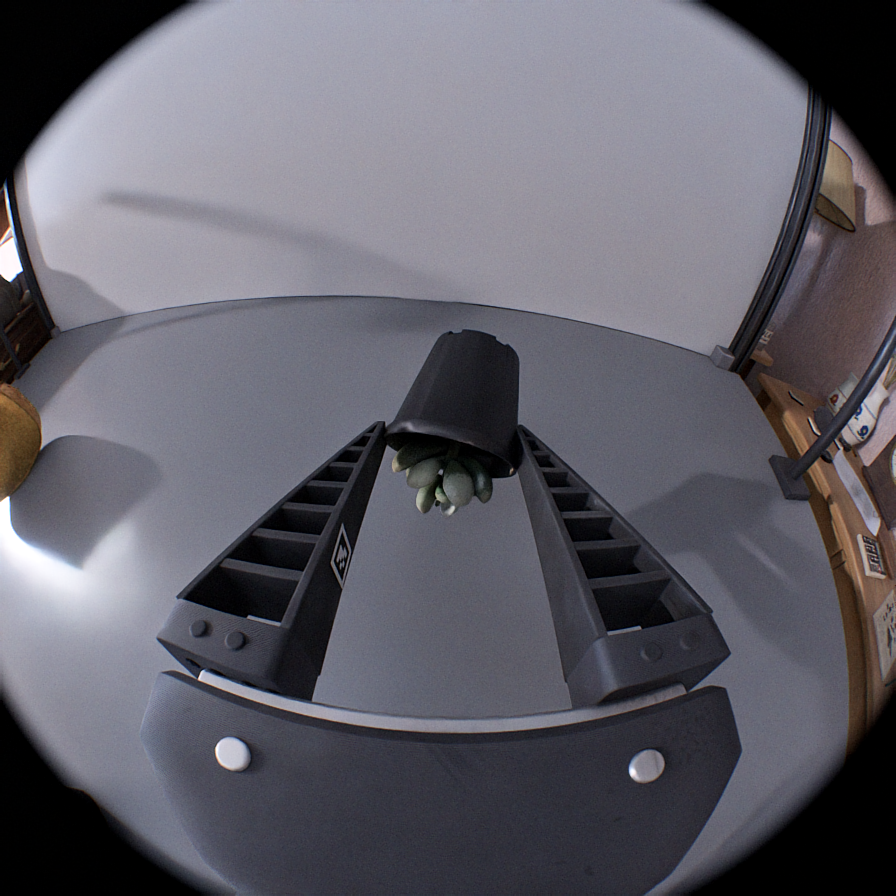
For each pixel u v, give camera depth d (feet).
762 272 0.948
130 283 1.307
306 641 0.198
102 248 1.066
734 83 0.334
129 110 0.450
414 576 0.644
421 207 1.103
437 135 0.866
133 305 1.437
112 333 1.340
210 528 0.661
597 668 0.165
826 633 0.434
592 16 0.343
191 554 0.610
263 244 1.228
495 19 0.441
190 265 1.277
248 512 0.703
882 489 0.897
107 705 0.298
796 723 0.287
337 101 0.741
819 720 0.247
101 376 1.045
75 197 0.701
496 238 1.175
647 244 1.059
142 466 0.749
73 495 0.631
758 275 0.968
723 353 1.258
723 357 1.270
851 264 1.095
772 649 0.467
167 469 0.754
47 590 0.404
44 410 0.875
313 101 0.729
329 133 0.850
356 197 1.075
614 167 0.851
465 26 0.480
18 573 0.373
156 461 0.767
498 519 0.741
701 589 0.615
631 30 0.343
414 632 0.569
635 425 0.973
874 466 1.013
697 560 0.667
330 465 0.377
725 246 0.939
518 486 0.802
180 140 0.726
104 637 0.409
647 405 1.046
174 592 0.541
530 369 1.117
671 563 0.667
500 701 0.484
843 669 0.316
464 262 1.273
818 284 1.677
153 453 0.784
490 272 1.294
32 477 0.621
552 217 1.069
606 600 0.224
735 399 1.153
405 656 0.537
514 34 0.489
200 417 0.893
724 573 0.636
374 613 0.587
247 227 1.153
